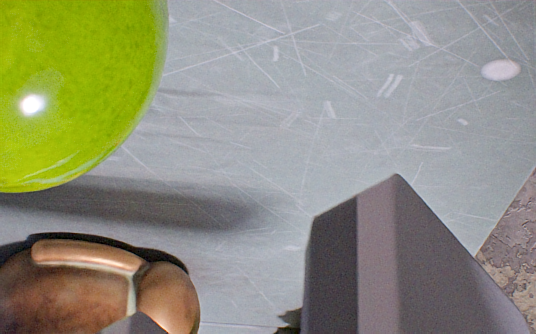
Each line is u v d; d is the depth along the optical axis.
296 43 0.303
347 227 0.095
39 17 0.214
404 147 0.344
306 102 0.325
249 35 0.301
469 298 0.098
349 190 0.365
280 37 0.301
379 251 0.090
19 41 0.214
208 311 0.440
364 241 0.092
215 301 0.432
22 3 0.214
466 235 0.388
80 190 0.367
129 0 0.224
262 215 0.378
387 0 0.289
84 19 0.218
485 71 0.312
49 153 0.224
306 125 0.335
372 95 0.322
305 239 0.392
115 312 0.387
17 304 0.386
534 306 1.209
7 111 0.217
